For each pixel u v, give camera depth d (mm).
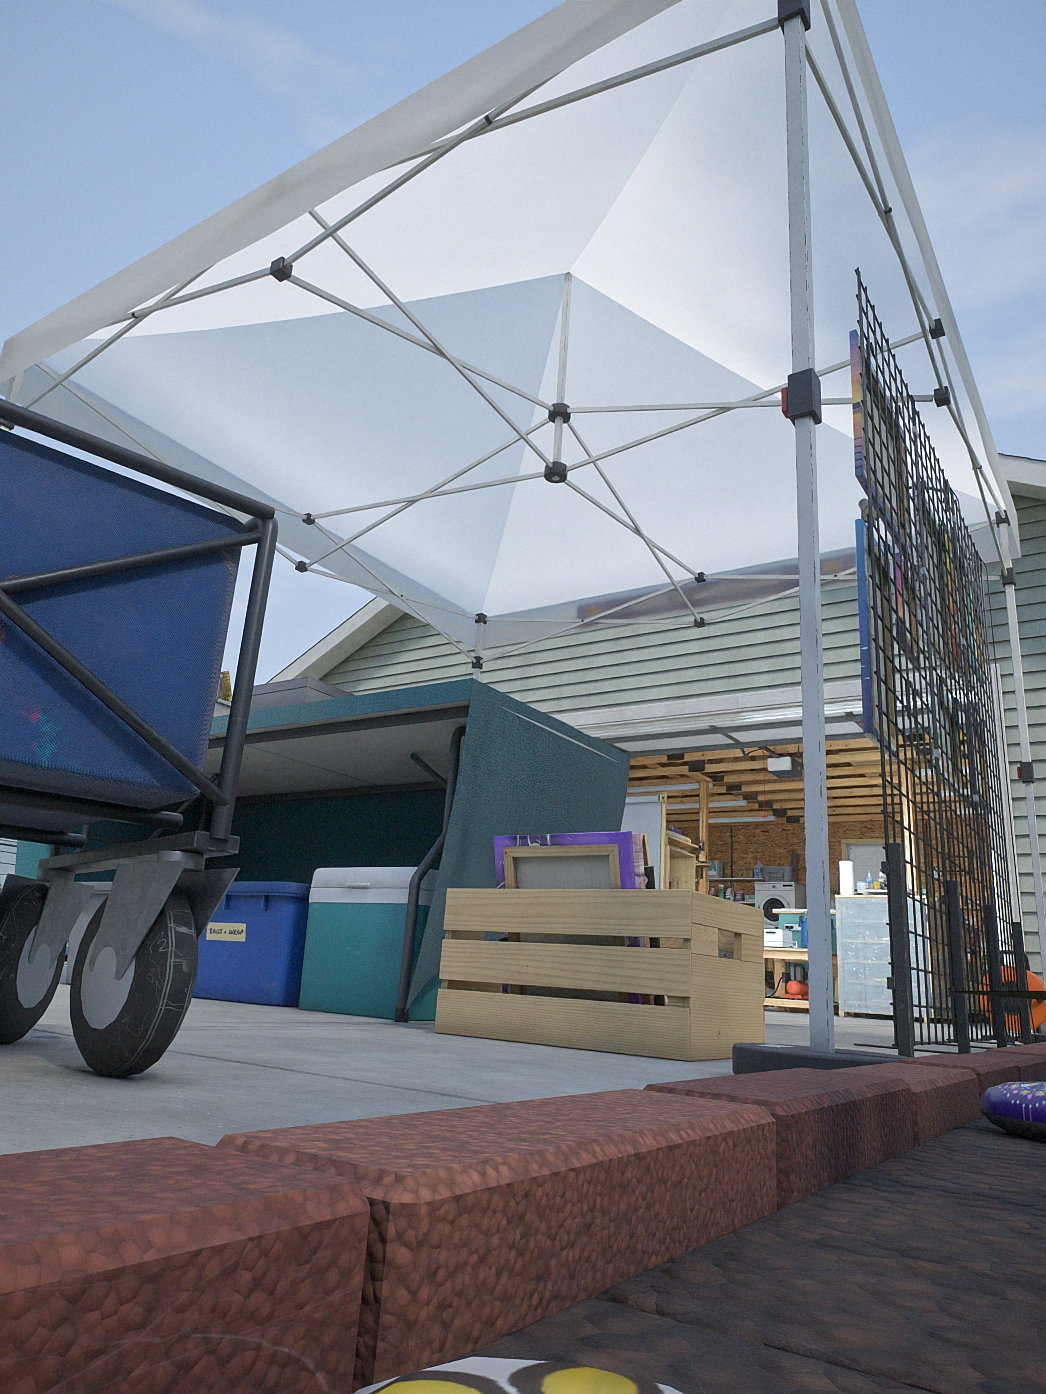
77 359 3416
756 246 2845
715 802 13160
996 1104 536
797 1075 456
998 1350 192
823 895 1221
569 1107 285
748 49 2184
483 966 1675
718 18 2135
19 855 2967
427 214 2746
